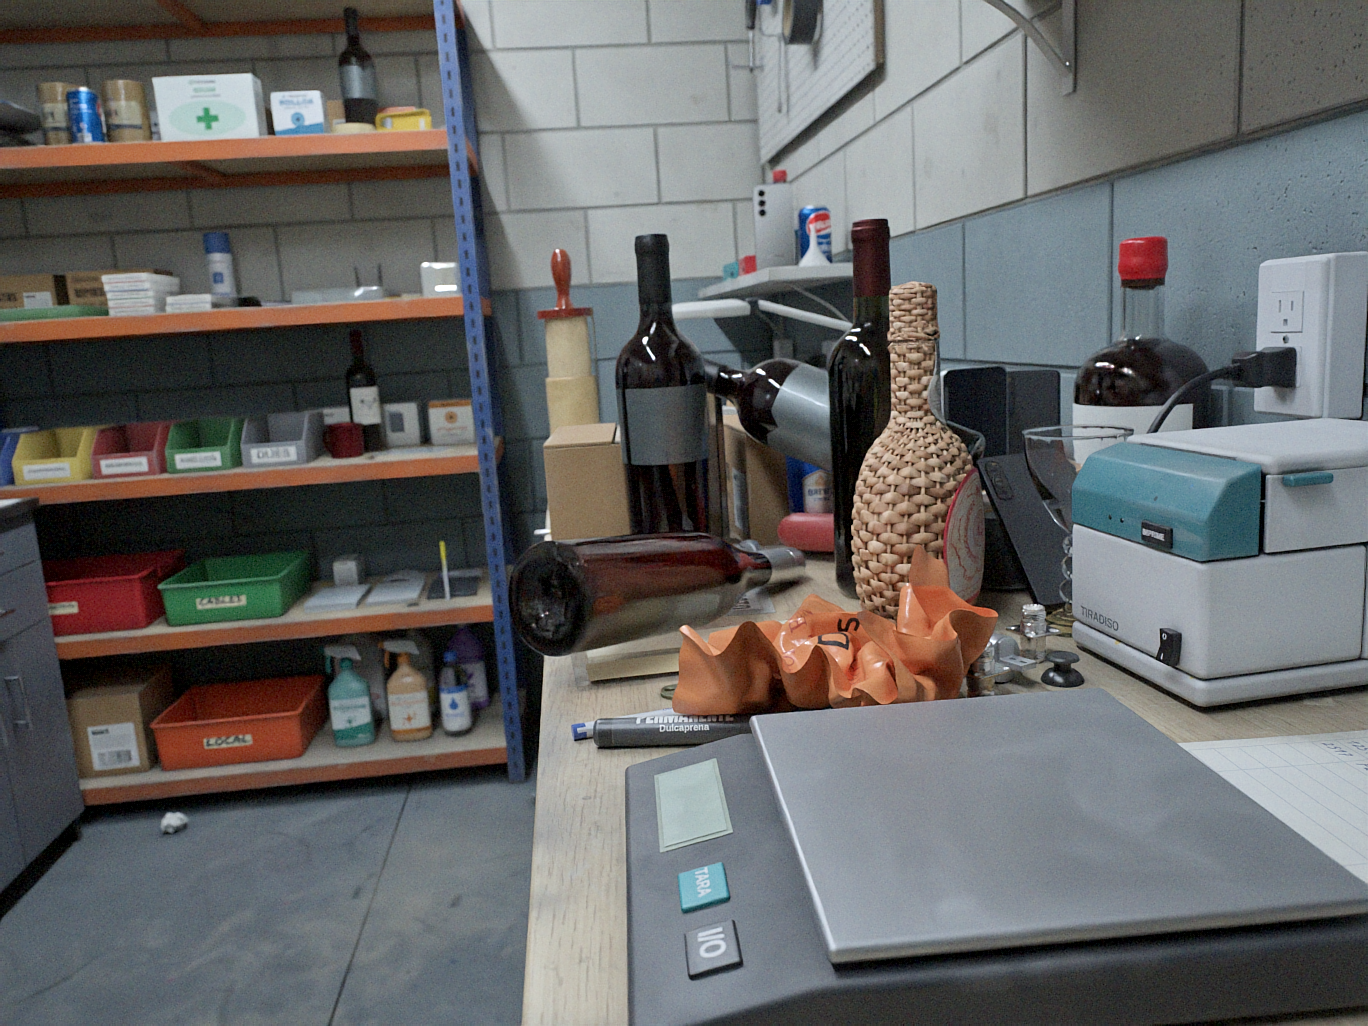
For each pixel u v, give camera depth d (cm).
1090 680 62.4
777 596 85.9
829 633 59.5
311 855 222.7
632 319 277.6
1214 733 53.8
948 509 69.2
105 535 272.0
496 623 244.6
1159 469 59.2
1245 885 32.8
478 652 273.4
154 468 233.1
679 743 56.2
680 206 274.0
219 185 259.8
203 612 240.9
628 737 56.1
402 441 265.3
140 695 246.6
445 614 243.2
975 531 71.5
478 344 233.3
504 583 243.2
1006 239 130.7
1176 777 40.5
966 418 108.5
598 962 37.6
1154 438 64.2
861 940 31.2
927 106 153.9
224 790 244.5
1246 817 37.1
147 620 241.4
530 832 226.8
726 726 55.6
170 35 252.9
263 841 230.5
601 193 271.2
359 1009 169.9
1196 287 92.4
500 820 233.3
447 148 243.8
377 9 251.4
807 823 38.7
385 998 172.3
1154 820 37.3
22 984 182.7
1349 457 55.0
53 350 262.9
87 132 220.1
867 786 41.4
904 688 50.7
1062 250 116.5
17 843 208.2
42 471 230.5
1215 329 90.2
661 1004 31.9
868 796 40.5
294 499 275.8
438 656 287.4
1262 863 34.0
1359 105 72.7
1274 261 77.2
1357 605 56.6
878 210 181.3
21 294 245.6
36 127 238.8
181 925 198.4
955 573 69.6
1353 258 71.9
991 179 133.6
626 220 273.1
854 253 80.2
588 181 270.4
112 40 252.5
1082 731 45.4
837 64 191.1
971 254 142.1
